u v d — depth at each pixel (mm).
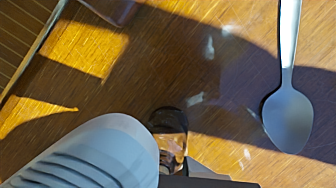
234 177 326
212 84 294
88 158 74
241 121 304
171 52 287
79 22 285
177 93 300
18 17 1199
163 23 279
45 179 76
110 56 293
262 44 278
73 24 286
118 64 295
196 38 281
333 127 299
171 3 272
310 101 292
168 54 288
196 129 312
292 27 270
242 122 305
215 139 313
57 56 298
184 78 294
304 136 288
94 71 300
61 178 77
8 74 1282
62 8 294
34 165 82
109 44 290
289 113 295
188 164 227
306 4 264
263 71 286
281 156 313
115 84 303
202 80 294
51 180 75
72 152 75
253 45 279
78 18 284
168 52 287
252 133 308
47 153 82
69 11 284
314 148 307
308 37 273
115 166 74
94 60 296
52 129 325
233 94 296
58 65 301
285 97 291
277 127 295
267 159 316
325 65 280
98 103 311
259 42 277
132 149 76
